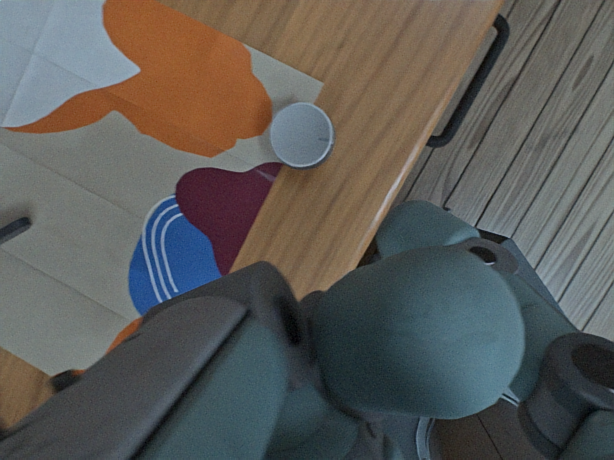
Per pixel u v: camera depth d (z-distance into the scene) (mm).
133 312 240
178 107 229
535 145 974
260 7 222
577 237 981
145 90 230
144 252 237
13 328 248
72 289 242
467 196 996
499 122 977
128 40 228
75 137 235
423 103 219
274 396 56
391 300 60
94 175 236
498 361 56
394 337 58
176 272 236
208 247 233
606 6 937
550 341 97
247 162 228
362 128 222
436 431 695
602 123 957
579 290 989
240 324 59
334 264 229
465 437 616
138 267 238
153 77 229
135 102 231
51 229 241
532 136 973
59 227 240
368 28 218
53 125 236
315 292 86
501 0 212
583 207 974
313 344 77
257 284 67
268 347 60
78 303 243
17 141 239
